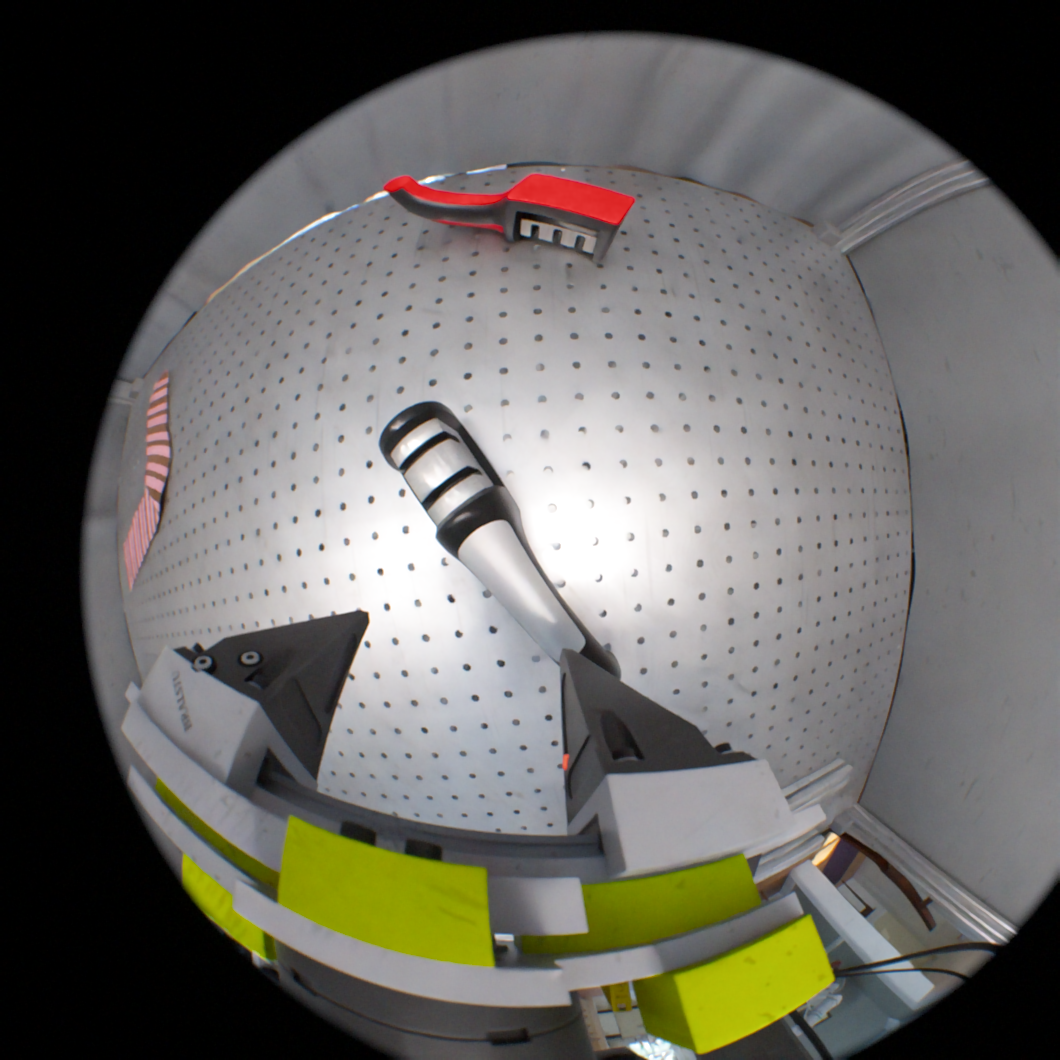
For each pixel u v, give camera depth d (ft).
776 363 0.775
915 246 0.454
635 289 0.671
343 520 0.587
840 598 0.931
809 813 0.215
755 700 0.898
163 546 0.340
